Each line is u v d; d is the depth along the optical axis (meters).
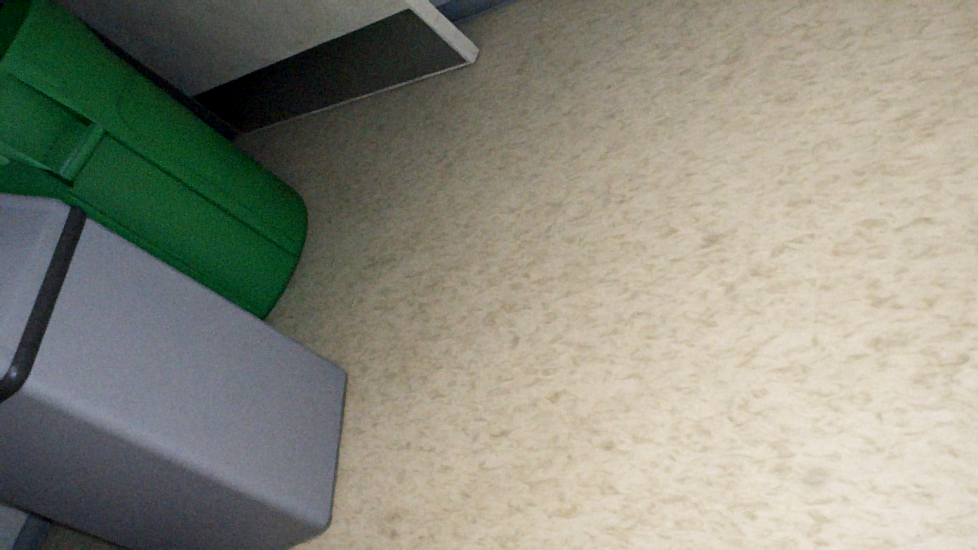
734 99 1.602
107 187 2.048
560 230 1.740
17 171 1.935
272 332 1.842
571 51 2.013
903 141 1.329
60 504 1.684
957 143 1.269
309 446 1.788
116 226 2.066
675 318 1.449
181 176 2.140
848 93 1.440
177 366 1.634
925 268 1.209
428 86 2.372
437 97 2.311
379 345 1.948
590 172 1.765
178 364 1.638
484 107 2.139
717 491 1.251
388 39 2.285
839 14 1.536
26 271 1.492
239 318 1.791
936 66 1.355
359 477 1.775
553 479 1.452
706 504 1.252
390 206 2.201
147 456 1.557
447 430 1.674
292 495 1.706
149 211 2.109
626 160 1.713
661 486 1.314
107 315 1.570
